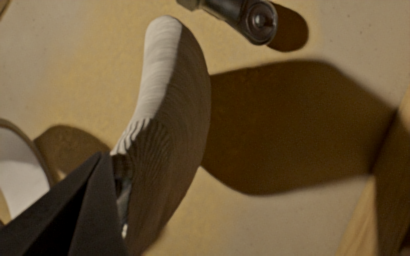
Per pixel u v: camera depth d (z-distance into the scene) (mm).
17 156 332
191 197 350
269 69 366
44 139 347
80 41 359
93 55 357
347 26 376
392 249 277
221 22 368
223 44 366
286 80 367
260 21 334
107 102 354
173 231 346
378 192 331
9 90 350
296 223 354
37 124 348
